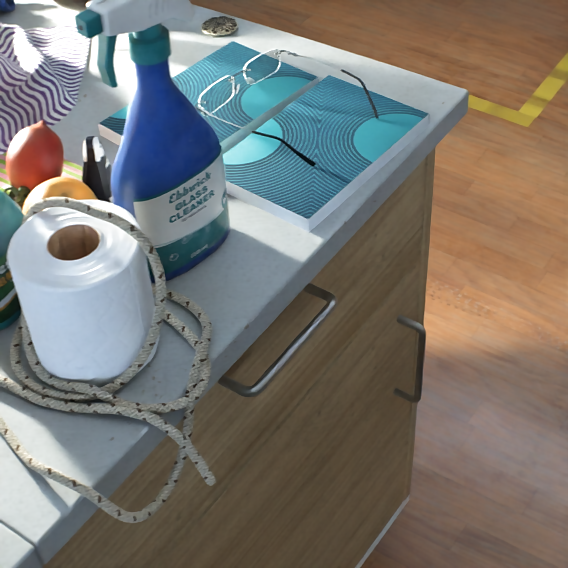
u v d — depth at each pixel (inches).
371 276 45.27
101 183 37.89
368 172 39.08
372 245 44.04
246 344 34.70
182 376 32.70
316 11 116.89
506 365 77.63
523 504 68.63
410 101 42.91
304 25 114.71
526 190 92.26
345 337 45.40
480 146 97.20
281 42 46.77
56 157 38.07
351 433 50.92
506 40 110.82
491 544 66.54
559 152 96.08
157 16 30.01
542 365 77.42
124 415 31.27
